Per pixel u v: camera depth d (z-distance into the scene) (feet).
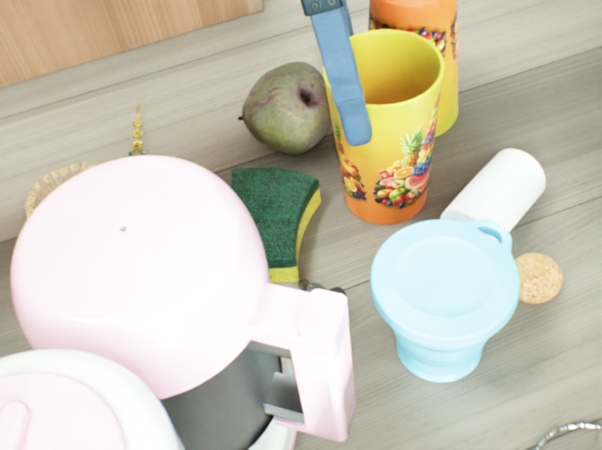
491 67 2.261
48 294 1.079
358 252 1.866
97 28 2.385
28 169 2.161
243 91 2.294
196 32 2.507
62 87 2.386
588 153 2.006
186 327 1.065
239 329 1.142
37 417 0.882
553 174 1.970
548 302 1.726
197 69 2.382
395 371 1.650
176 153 2.148
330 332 1.117
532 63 2.256
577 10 2.398
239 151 2.130
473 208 1.732
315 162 2.076
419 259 1.513
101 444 0.853
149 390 0.930
